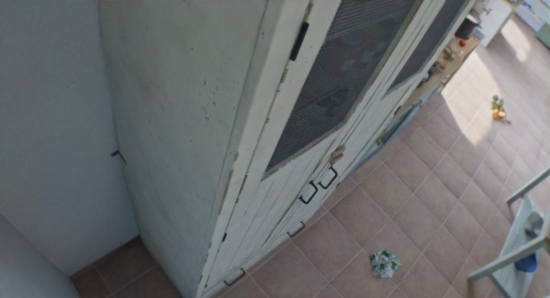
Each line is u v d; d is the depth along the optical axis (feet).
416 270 7.258
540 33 20.383
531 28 21.766
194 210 2.511
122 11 1.915
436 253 7.644
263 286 6.343
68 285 4.700
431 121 10.493
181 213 2.847
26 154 2.753
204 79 1.504
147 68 1.977
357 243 7.357
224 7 1.165
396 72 2.625
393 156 9.149
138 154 3.100
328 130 2.634
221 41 1.274
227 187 1.856
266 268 6.573
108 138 3.527
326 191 5.567
